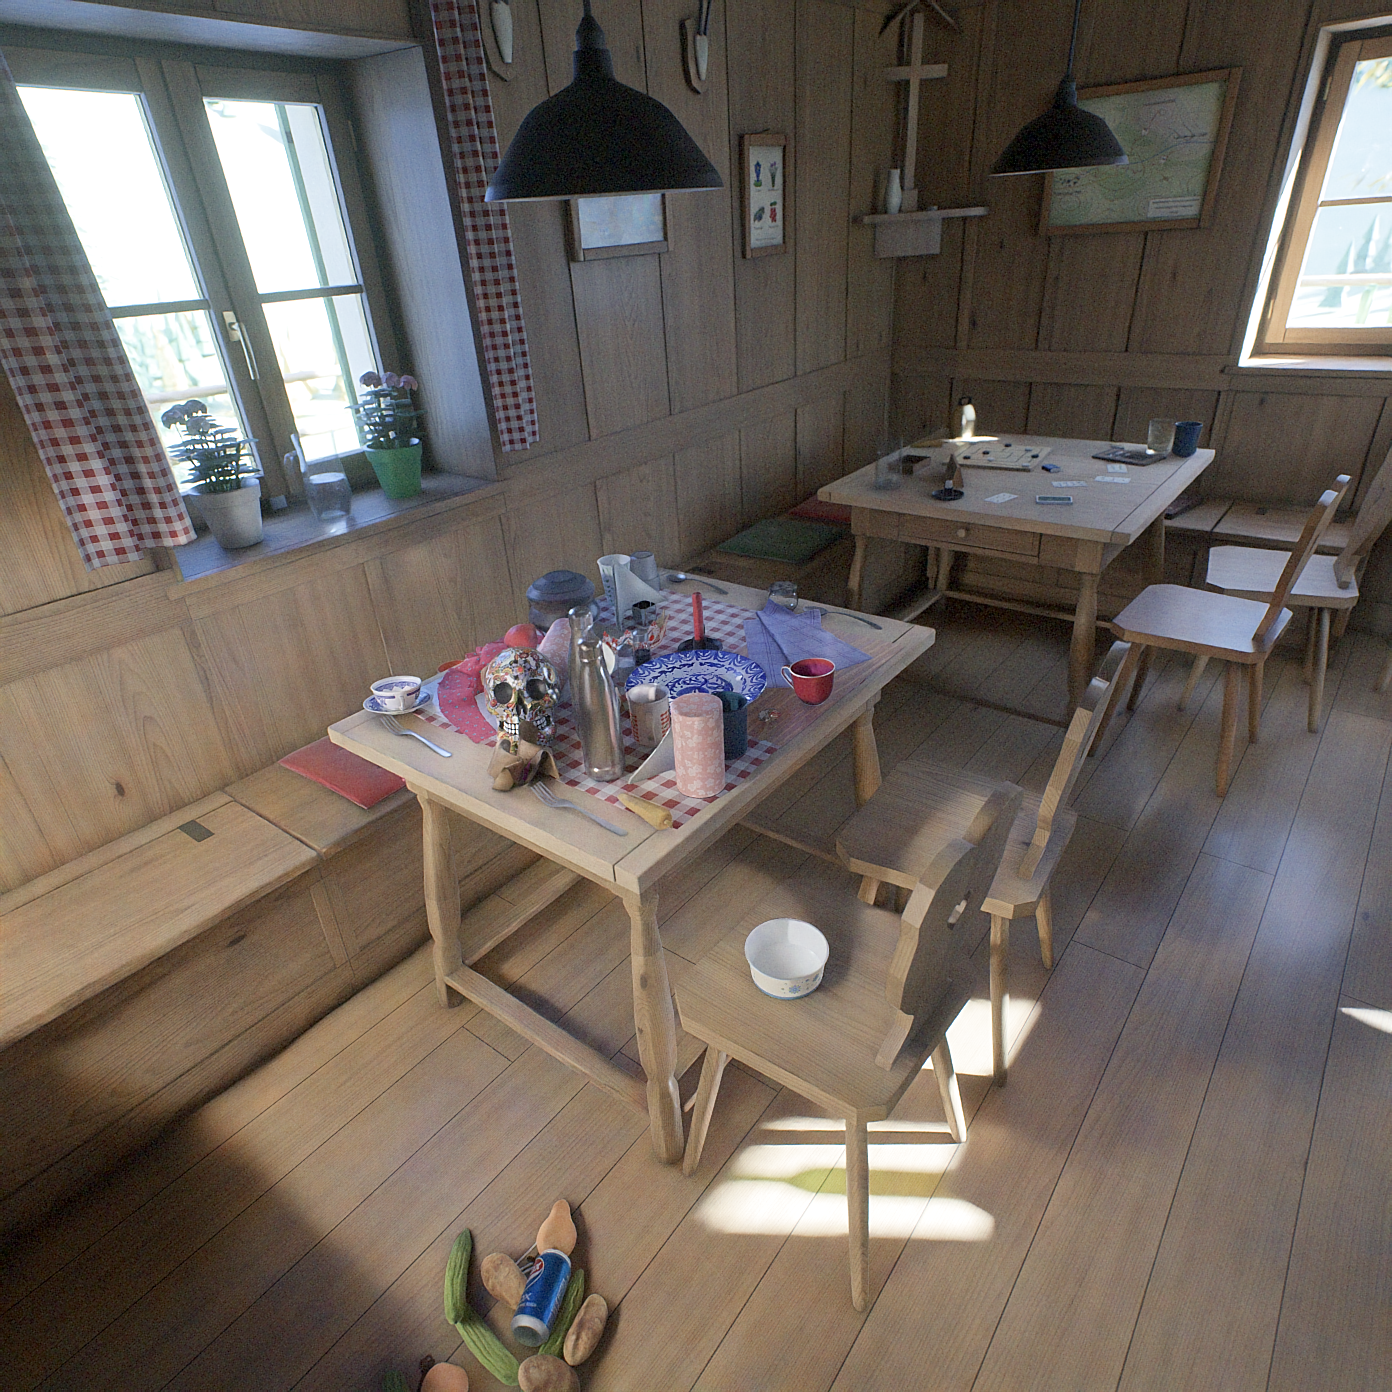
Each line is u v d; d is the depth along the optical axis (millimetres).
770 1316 1476
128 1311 1552
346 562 2223
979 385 3979
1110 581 3597
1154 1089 1801
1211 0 3035
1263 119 3071
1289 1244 1541
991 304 3814
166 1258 1624
